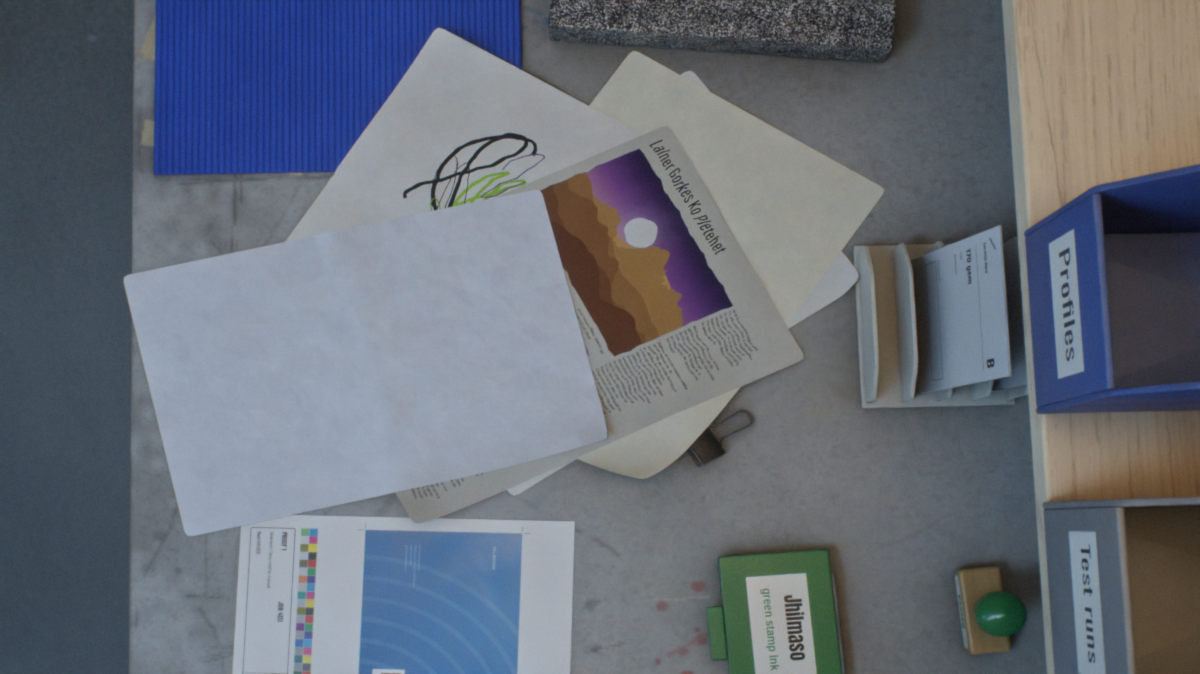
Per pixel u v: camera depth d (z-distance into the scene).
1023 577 1.190
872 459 1.201
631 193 1.225
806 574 1.172
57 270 2.110
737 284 1.216
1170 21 0.729
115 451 2.078
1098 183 0.719
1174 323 0.707
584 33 1.215
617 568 1.190
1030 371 0.720
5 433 2.081
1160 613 0.690
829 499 1.197
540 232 1.220
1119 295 0.708
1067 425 0.705
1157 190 0.618
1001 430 1.204
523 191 1.224
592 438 1.184
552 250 1.217
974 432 1.204
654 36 1.211
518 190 1.224
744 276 1.217
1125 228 0.700
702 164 1.230
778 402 1.207
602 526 1.194
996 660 1.182
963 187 1.229
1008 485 1.199
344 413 1.202
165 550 1.191
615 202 1.224
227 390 1.206
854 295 1.218
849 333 1.214
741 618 1.168
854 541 1.193
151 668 1.180
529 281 1.214
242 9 1.243
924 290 1.185
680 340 1.211
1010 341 1.151
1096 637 0.630
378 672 1.179
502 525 1.194
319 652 1.181
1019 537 1.194
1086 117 0.723
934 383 1.169
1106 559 0.616
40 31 2.153
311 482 1.197
